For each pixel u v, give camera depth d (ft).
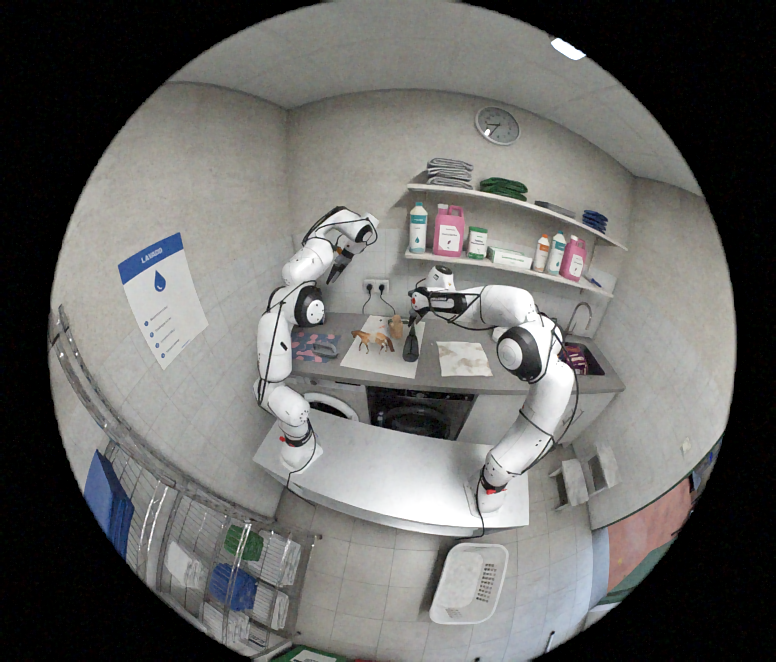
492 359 3.683
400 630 1.301
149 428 1.133
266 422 3.729
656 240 1.553
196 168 1.222
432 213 3.566
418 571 2.644
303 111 2.258
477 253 3.212
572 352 3.913
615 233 2.663
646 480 1.323
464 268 4.149
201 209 1.635
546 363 1.195
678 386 1.187
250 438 3.165
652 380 2.056
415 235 3.212
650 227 1.619
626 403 2.830
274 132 2.264
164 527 0.717
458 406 3.798
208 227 1.874
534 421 1.308
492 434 4.173
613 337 3.603
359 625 1.391
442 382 3.256
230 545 1.359
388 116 2.402
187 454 1.666
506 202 2.791
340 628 1.246
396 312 5.011
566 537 2.437
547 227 3.225
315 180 3.311
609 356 3.733
